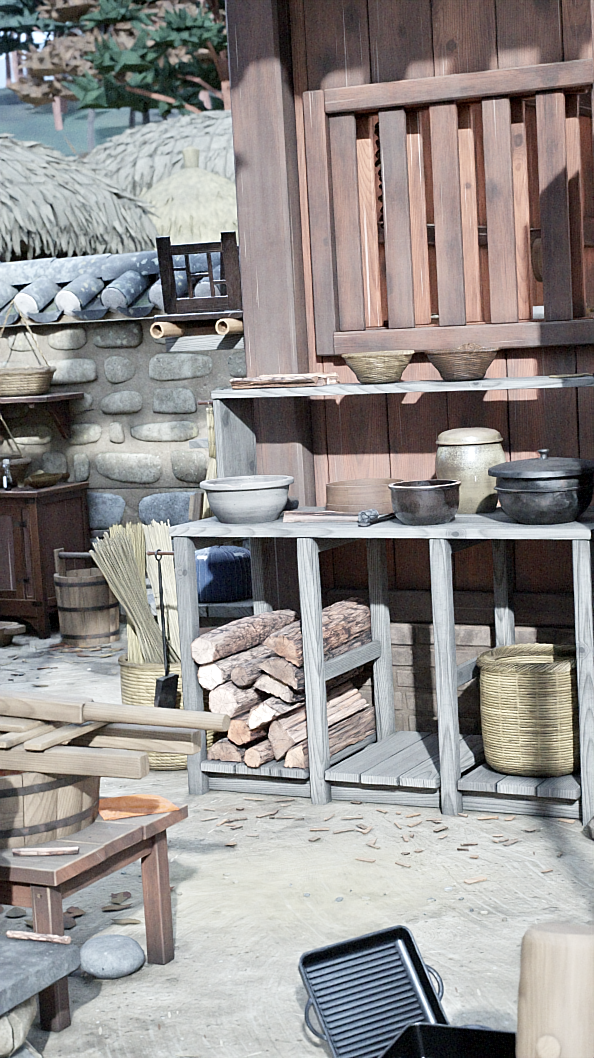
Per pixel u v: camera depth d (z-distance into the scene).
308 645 5.151
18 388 8.268
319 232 5.608
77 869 3.608
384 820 5.004
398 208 5.512
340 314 5.643
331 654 5.371
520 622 5.456
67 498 8.337
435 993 3.467
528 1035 2.514
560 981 2.495
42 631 8.196
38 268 8.566
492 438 5.194
